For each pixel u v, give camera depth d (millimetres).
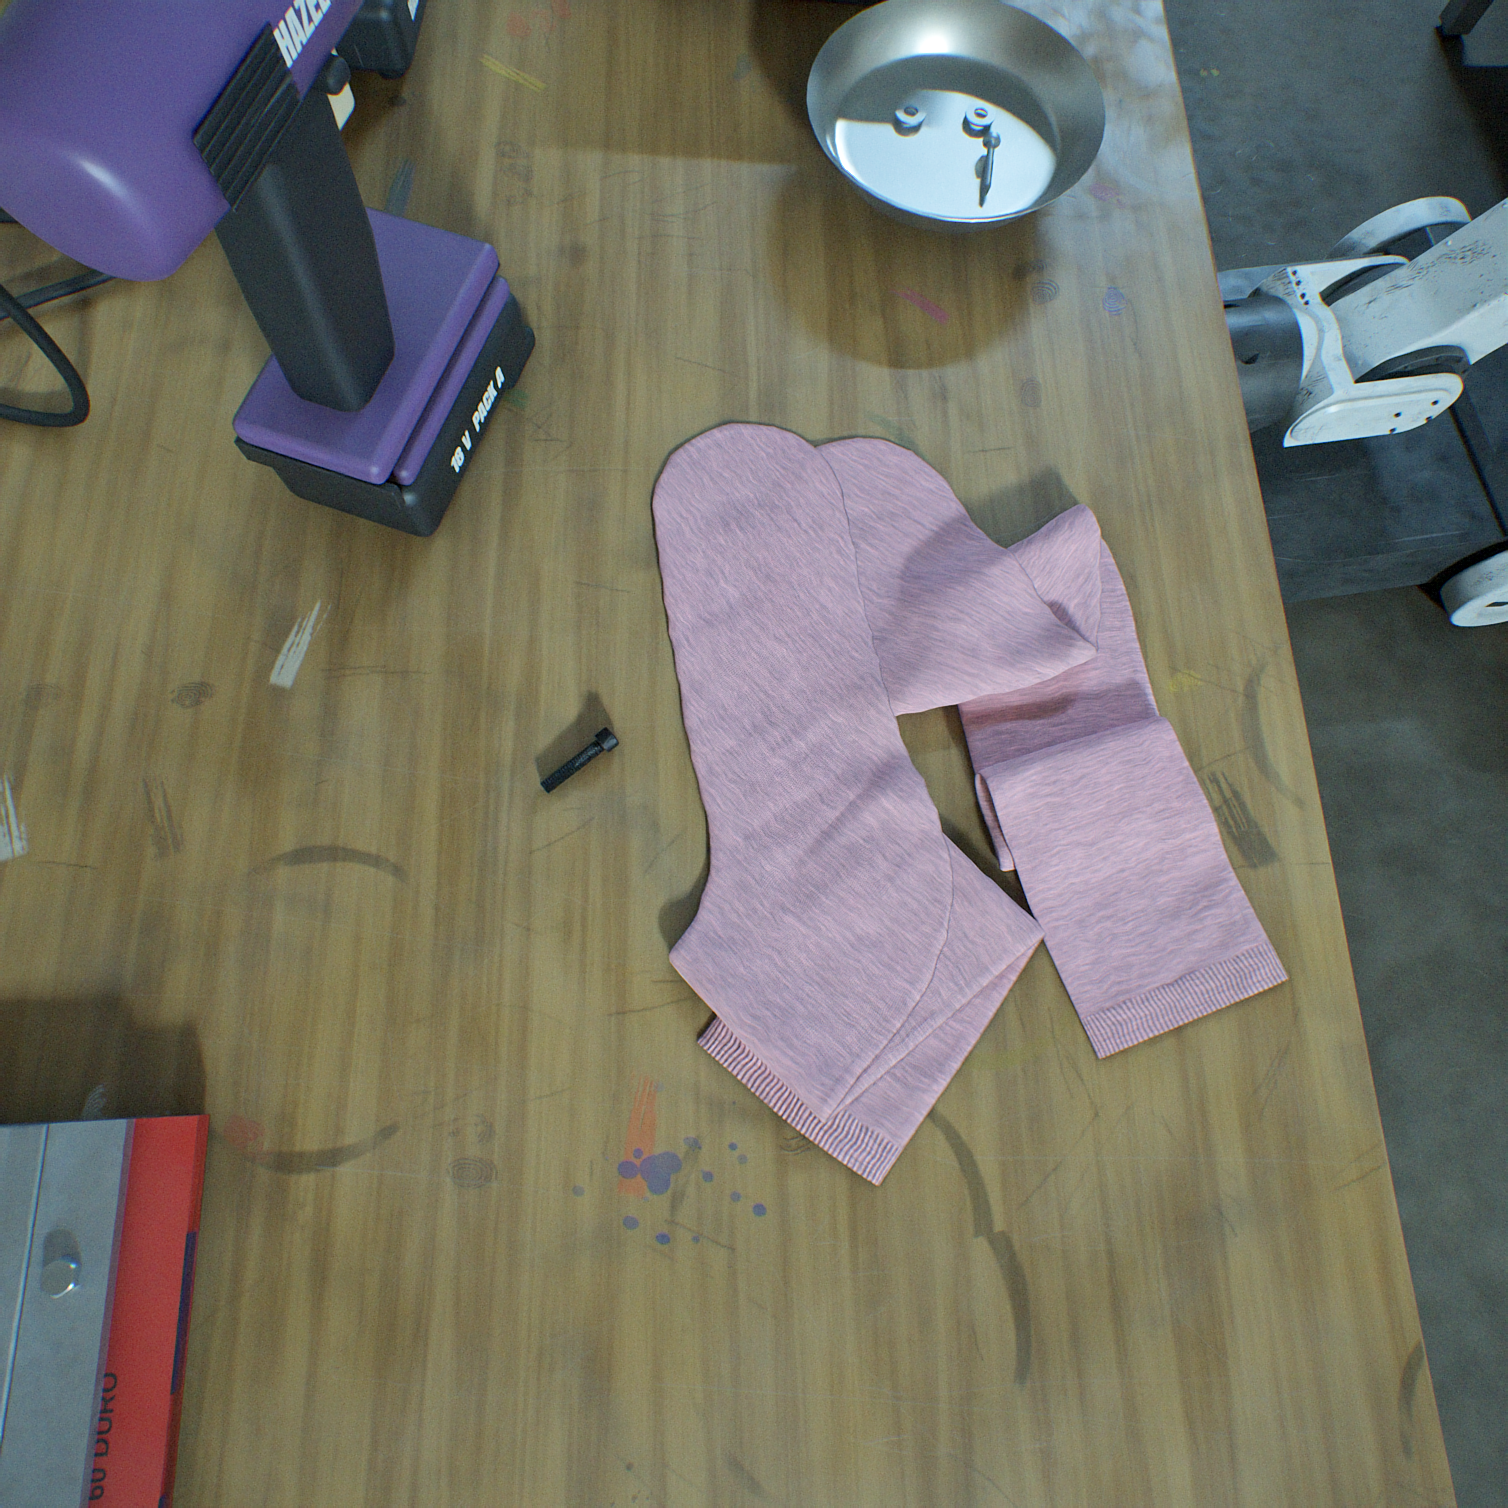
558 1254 385
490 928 422
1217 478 497
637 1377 374
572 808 438
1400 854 1365
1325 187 1714
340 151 345
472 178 540
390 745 444
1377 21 1834
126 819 431
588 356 508
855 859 427
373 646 458
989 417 504
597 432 495
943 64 558
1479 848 1371
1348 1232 395
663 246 530
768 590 468
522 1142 397
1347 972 426
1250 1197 398
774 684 455
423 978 415
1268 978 422
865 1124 400
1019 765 433
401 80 560
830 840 431
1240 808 446
